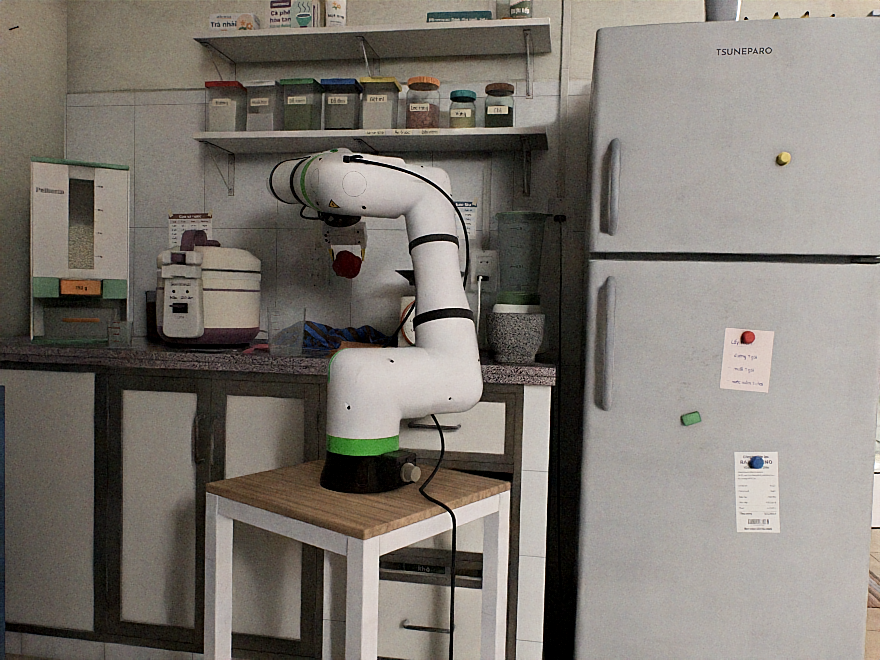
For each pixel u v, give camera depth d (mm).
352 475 1310
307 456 1798
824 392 1465
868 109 1435
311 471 1459
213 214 2393
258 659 1841
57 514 1933
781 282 1469
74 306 2178
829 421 1467
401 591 1770
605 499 1553
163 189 2420
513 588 1721
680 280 1502
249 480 1377
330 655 1805
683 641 1530
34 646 1985
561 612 2247
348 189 1419
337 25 2148
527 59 2090
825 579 1481
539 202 2209
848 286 1452
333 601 1798
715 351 1496
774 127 1459
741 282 1482
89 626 1930
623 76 1512
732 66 1468
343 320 2331
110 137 2446
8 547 1963
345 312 2328
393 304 2300
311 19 2168
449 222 1501
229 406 1837
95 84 2461
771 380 1479
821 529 1477
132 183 2439
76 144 2469
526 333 1716
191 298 1901
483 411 1718
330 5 2145
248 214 2372
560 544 2239
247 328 2003
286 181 1703
